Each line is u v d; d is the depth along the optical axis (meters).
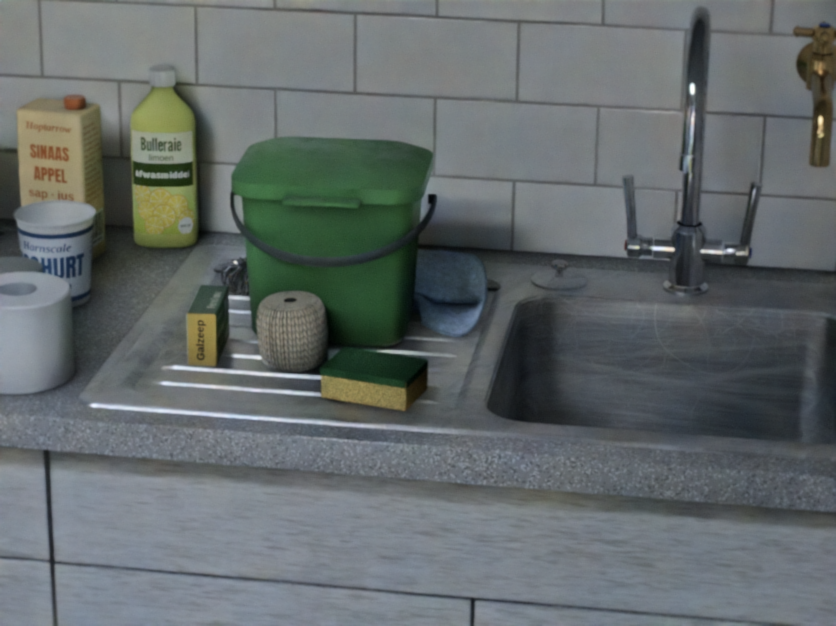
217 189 2.709
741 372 2.516
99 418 2.167
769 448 2.112
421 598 2.214
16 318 2.190
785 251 2.622
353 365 2.226
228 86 2.659
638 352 2.529
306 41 2.624
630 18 2.552
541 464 2.102
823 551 2.126
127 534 2.242
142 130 2.615
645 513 2.142
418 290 2.488
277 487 2.195
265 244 2.306
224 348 2.364
